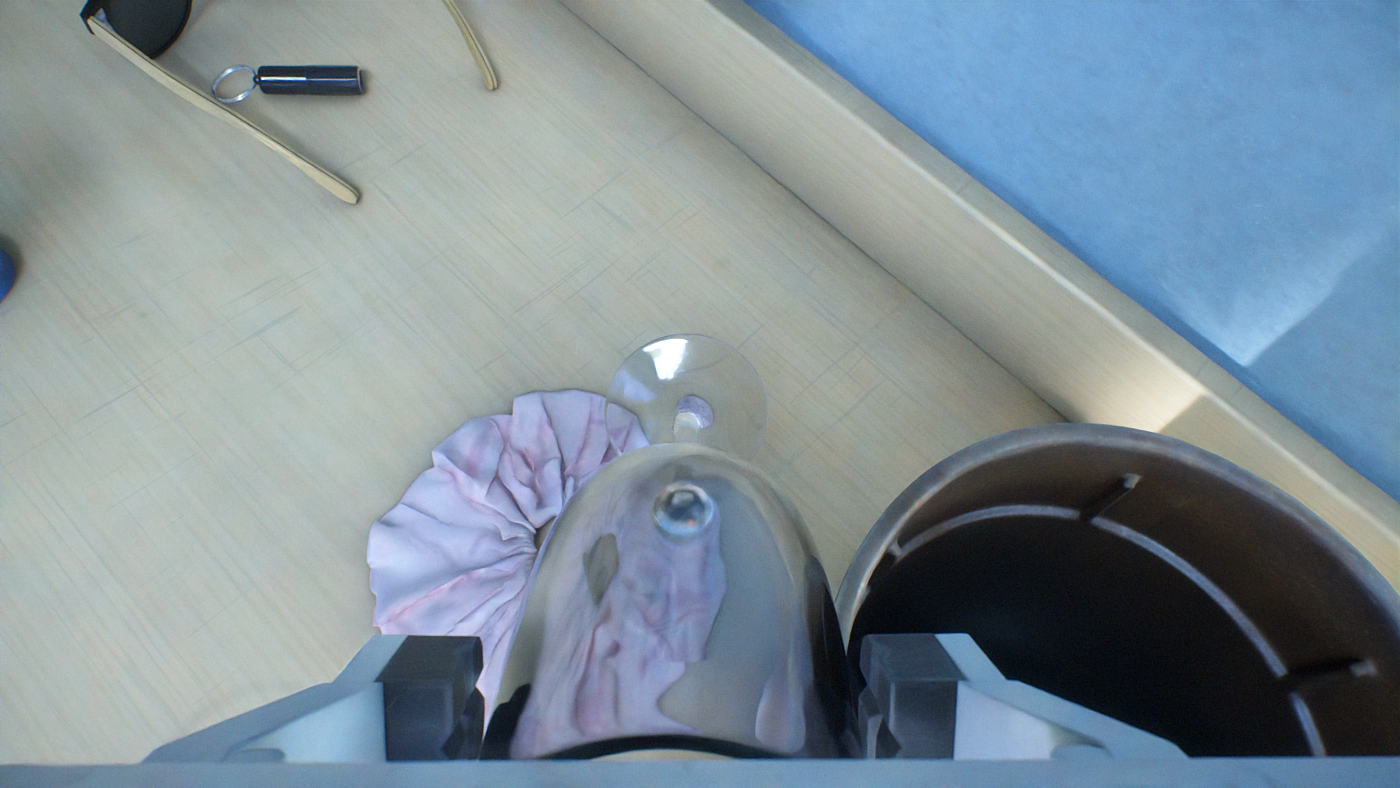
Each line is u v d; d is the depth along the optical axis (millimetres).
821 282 438
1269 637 249
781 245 445
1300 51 276
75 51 442
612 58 490
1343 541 224
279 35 465
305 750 95
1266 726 253
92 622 321
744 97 440
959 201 383
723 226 446
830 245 450
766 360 412
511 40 486
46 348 367
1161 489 242
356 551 346
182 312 383
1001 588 310
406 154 440
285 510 349
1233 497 233
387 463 364
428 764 73
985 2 342
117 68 440
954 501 240
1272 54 282
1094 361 383
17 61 434
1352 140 281
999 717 101
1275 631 247
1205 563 254
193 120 432
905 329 432
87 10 396
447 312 401
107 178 410
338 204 420
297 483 355
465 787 68
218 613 328
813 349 419
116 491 344
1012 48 346
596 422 380
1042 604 309
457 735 112
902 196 404
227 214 409
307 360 381
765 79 421
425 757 106
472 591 334
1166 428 378
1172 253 351
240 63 453
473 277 412
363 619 334
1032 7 329
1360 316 313
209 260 397
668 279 426
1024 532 271
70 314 376
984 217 379
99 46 445
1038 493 254
